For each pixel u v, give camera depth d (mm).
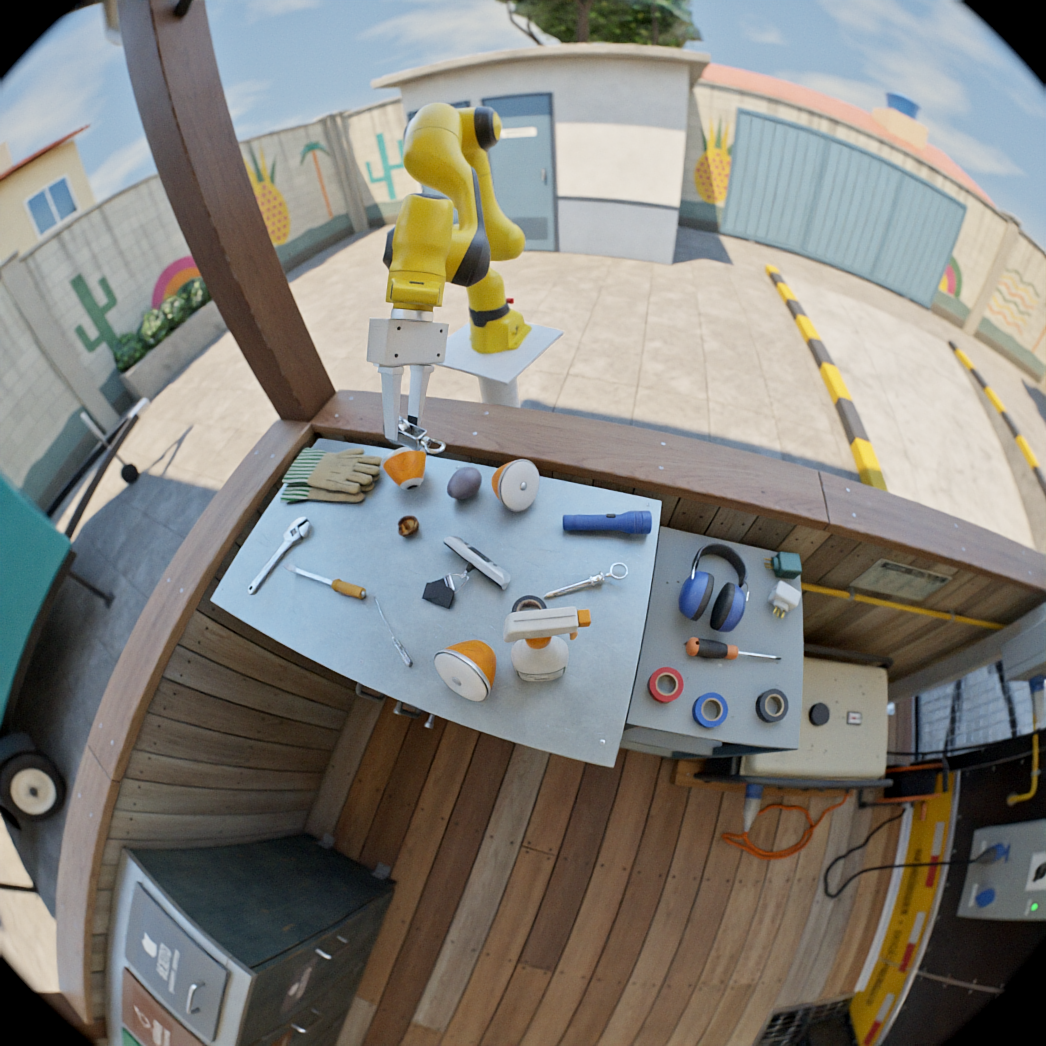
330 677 1267
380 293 3949
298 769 1101
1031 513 1813
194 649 691
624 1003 646
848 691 834
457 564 696
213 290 629
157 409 3209
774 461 762
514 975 769
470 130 538
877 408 2768
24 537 1007
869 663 1144
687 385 2499
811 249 4491
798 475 734
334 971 533
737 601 607
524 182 3598
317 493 807
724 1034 435
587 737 510
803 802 1033
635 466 775
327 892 739
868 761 698
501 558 697
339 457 840
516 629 394
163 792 544
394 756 1317
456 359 1112
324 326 3586
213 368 3496
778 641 630
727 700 582
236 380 3185
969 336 3713
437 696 560
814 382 2524
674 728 568
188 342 3691
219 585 696
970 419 2596
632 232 3805
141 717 514
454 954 828
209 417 2857
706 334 2928
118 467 2679
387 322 471
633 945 813
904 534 618
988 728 1132
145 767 510
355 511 785
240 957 297
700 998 599
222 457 2474
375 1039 511
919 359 3115
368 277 4418
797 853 910
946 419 2629
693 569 666
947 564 582
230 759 790
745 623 660
